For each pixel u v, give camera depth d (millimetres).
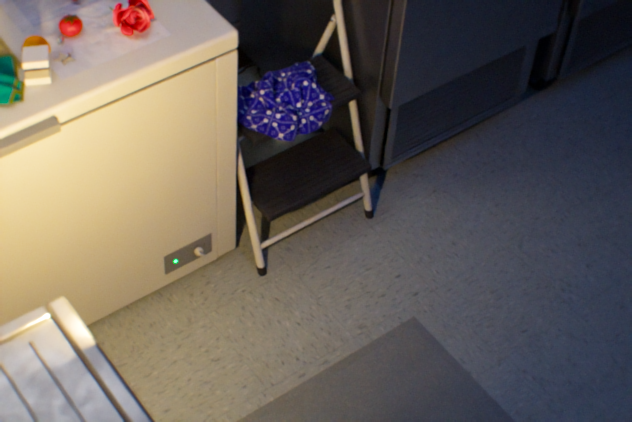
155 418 2886
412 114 3279
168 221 2967
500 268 3304
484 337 3126
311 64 3178
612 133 3746
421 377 3017
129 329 3077
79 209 2706
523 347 3108
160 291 3176
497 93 3516
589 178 3588
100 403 1887
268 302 3171
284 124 2982
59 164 2558
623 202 3522
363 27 3041
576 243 3389
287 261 3279
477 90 3435
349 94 3098
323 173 3200
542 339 3131
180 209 2966
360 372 3019
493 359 3075
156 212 2909
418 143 3406
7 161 2443
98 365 1926
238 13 3692
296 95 3028
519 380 3030
